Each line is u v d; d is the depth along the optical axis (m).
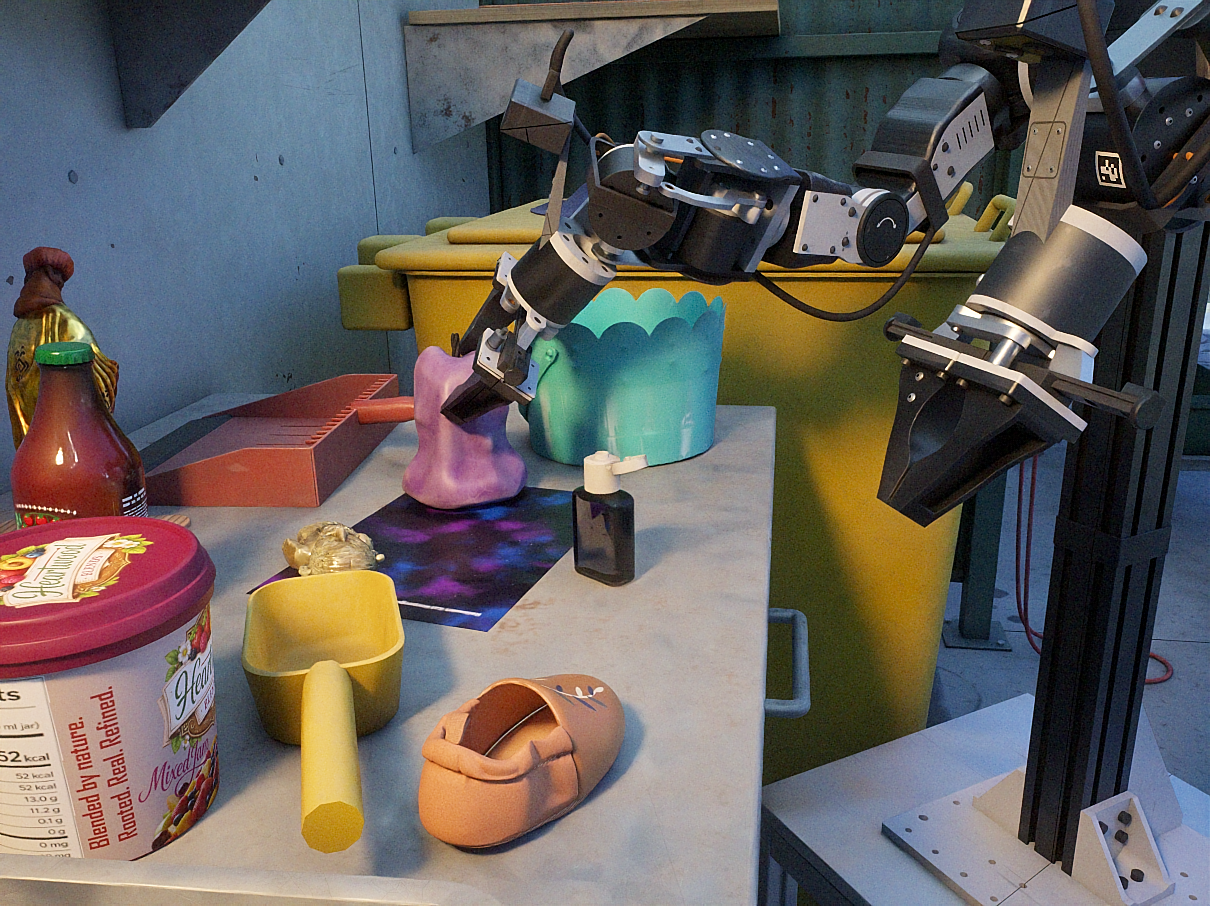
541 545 0.719
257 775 0.471
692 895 0.393
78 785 0.395
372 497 0.821
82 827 0.402
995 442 0.469
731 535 0.731
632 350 0.835
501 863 0.412
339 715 0.426
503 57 1.687
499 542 0.726
